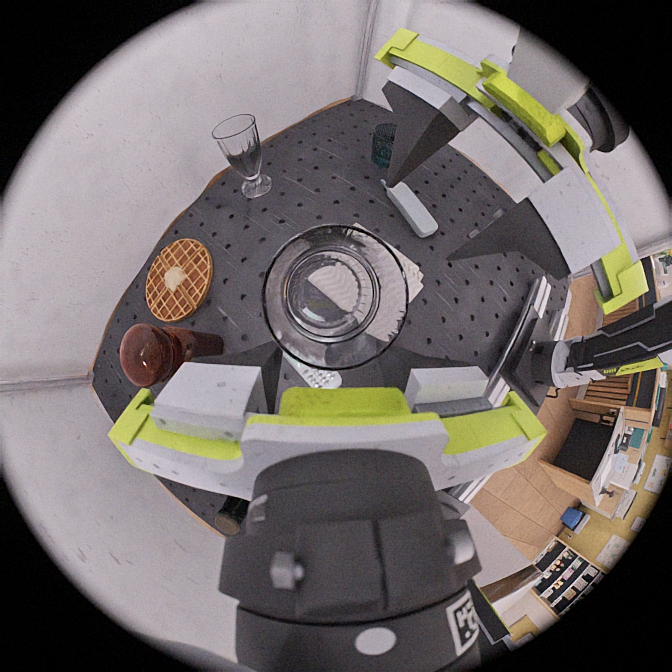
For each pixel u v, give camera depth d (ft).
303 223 1.311
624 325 0.353
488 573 1.414
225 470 0.180
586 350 0.645
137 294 1.235
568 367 0.769
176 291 1.207
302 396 0.190
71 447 0.607
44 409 0.514
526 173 1.098
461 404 0.283
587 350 0.636
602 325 4.222
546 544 3.826
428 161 1.396
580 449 3.418
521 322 1.283
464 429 0.244
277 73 0.755
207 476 0.183
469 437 0.231
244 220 1.298
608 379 3.188
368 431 0.166
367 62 0.923
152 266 1.202
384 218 1.335
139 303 1.232
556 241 0.175
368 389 0.203
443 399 0.289
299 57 0.680
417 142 0.262
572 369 0.726
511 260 1.369
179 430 0.200
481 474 0.222
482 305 1.328
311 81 1.003
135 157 0.607
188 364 0.279
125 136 0.433
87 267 0.760
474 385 0.283
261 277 1.319
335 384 1.185
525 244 0.224
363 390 0.201
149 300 1.198
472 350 1.306
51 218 0.309
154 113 0.467
